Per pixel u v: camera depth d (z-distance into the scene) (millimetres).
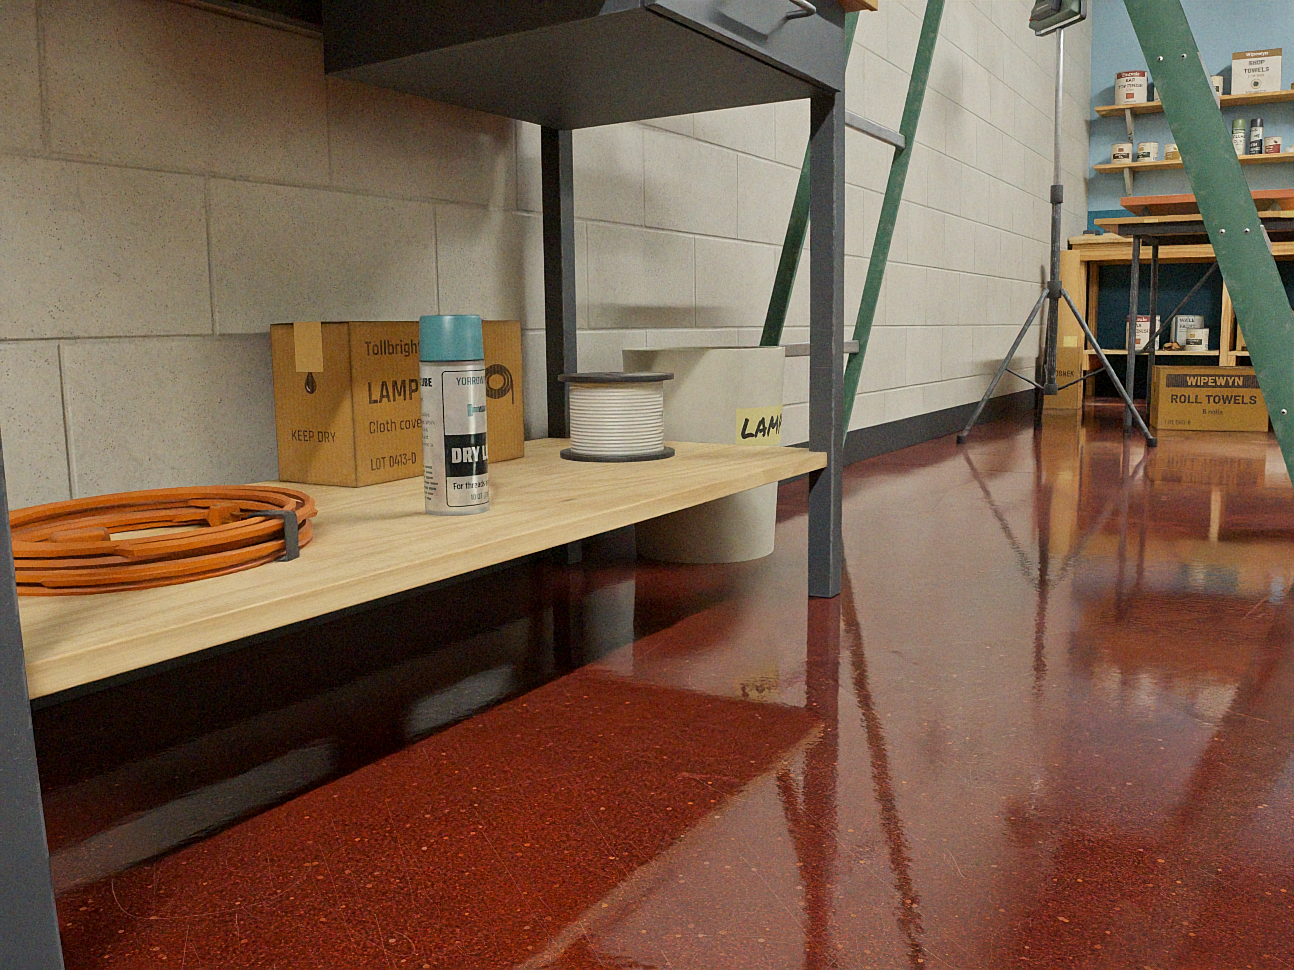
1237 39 5616
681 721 1116
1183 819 866
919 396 3700
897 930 717
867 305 2507
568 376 1509
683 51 1257
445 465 1074
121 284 1216
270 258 1391
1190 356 5964
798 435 2853
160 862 819
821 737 1066
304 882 790
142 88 1218
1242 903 734
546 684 1239
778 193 2657
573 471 1410
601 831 871
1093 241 5612
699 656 1338
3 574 577
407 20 1247
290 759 1024
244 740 1073
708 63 1316
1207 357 5917
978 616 1499
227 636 719
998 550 1936
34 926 602
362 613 1562
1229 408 4005
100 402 1204
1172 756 995
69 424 1174
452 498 1079
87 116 1164
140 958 688
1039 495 2552
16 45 1090
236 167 1336
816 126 1525
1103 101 6025
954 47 3812
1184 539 2004
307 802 929
